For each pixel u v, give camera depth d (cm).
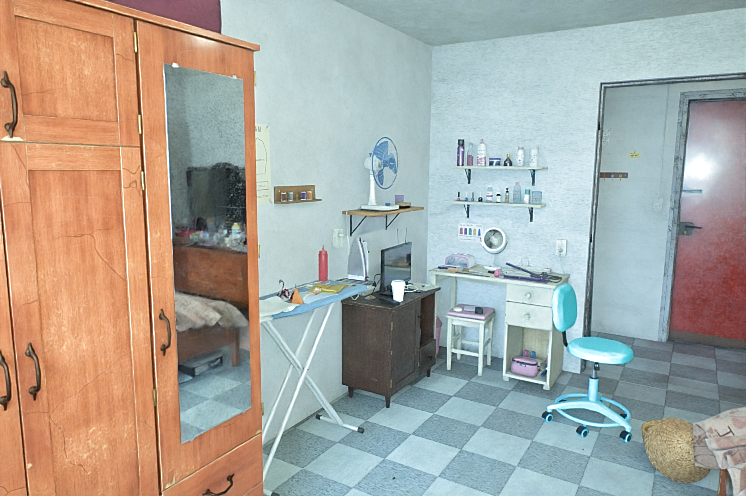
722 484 235.1
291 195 280.3
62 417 134.1
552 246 388.2
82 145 133.9
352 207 340.6
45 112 124.5
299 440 290.4
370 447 283.7
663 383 372.3
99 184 137.3
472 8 318.7
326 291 270.6
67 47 127.6
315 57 295.8
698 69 328.5
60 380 132.9
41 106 123.7
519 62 384.9
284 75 275.4
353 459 271.9
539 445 287.2
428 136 426.5
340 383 346.0
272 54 266.5
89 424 140.5
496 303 416.2
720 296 445.0
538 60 377.8
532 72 380.9
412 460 271.4
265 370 282.1
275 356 288.2
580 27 359.2
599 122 361.8
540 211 389.7
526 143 389.2
